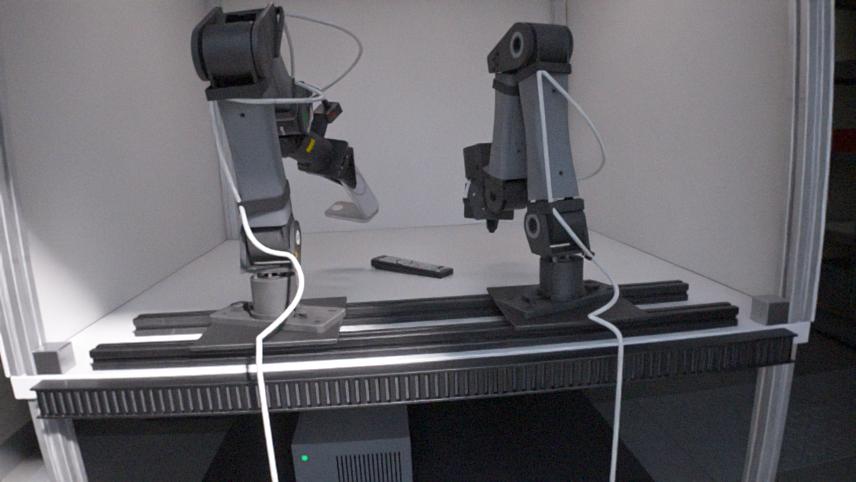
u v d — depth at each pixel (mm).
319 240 1554
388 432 1139
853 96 2652
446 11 1603
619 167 1312
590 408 1520
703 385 2055
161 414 613
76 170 813
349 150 989
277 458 1332
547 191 718
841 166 2722
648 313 695
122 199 970
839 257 2759
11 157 601
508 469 1250
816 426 1667
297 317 696
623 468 1219
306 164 936
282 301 696
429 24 1607
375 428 1157
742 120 826
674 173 1053
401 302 808
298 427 1170
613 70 1303
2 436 1567
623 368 651
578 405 1543
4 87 587
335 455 1110
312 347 657
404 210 1709
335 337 647
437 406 1586
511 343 677
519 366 638
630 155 1247
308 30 1582
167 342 661
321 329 666
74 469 685
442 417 1518
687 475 1493
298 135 871
